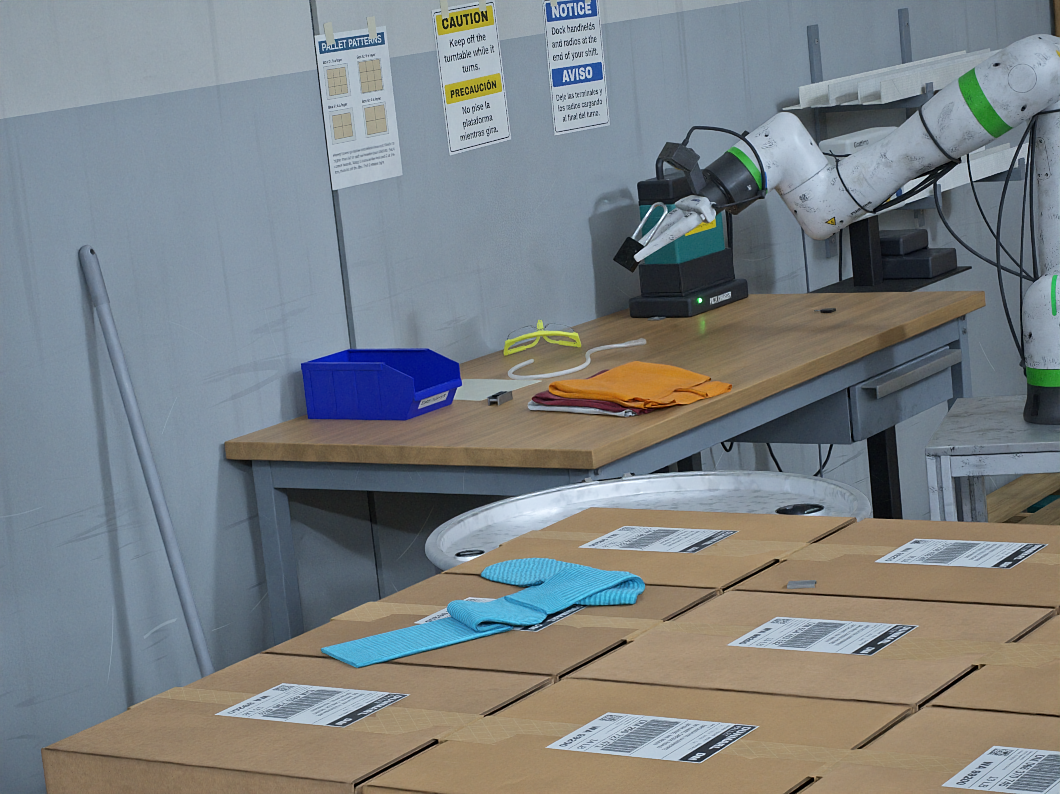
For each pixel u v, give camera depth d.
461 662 2.536
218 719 2.428
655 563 2.848
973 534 2.831
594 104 5.503
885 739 2.167
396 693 2.450
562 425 4.328
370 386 4.556
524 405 4.553
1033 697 2.237
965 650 2.397
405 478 4.351
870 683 2.326
